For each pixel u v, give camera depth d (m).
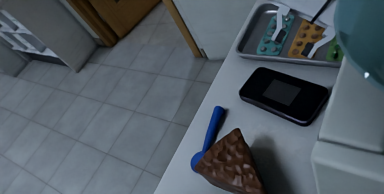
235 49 0.539
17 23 2.166
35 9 2.097
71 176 1.800
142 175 1.590
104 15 2.305
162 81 1.973
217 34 1.669
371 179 0.163
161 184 0.461
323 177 0.194
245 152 0.362
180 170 0.461
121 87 2.114
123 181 1.619
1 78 2.980
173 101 1.821
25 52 2.844
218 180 0.359
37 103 2.440
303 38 0.510
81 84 2.342
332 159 0.173
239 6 1.455
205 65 1.893
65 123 2.131
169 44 2.182
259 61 0.527
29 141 2.180
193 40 1.824
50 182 1.843
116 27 2.416
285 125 0.433
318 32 0.504
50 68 2.697
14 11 1.993
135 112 1.902
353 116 0.183
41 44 2.444
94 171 1.748
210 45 1.768
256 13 0.576
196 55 1.956
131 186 1.578
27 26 2.074
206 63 1.900
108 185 1.645
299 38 0.513
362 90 0.191
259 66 0.520
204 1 1.487
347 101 0.190
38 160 2.013
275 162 0.407
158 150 1.644
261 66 0.518
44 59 2.746
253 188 0.331
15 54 2.840
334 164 0.172
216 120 0.469
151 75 2.057
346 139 0.177
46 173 1.906
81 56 2.467
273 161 0.409
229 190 0.391
